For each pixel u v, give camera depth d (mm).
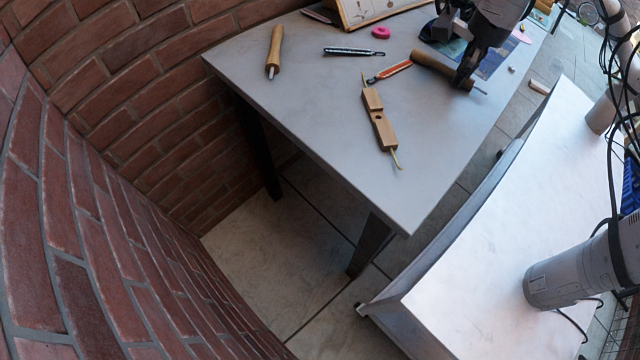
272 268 1023
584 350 741
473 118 440
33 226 144
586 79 2059
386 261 1052
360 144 398
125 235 390
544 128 589
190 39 500
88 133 424
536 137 568
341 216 1151
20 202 134
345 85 467
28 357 54
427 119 431
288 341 877
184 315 385
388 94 459
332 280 1008
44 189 194
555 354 301
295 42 544
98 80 377
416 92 466
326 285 997
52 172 230
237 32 587
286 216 1141
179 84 560
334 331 903
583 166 529
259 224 1117
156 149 623
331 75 482
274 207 1161
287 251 1062
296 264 1036
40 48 221
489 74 521
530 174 506
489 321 353
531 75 1857
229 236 1082
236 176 994
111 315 200
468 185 1246
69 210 237
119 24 342
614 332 742
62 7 214
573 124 615
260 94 451
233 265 1019
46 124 255
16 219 118
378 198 353
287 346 865
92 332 149
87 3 254
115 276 265
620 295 821
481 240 428
